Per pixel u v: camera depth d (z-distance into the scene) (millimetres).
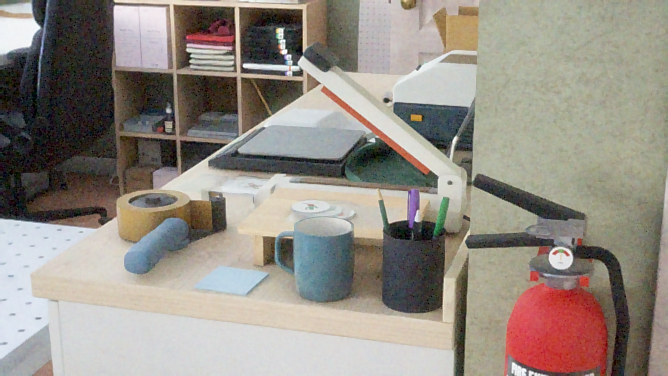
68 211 4071
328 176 1880
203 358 1397
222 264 1463
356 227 1431
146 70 4510
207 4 4336
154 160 4808
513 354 1102
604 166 1120
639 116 1094
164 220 1536
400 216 1476
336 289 1330
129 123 4625
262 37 4314
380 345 1313
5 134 3513
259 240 1442
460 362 1361
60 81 3536
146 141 4794
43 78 3480
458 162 1967
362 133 2022
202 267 1453
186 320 1387
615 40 1079
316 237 1305
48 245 2112
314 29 4346
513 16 1102
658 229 1123
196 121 4721
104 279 1411
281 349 1357
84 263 1468
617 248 1142
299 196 1567
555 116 1120
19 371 1699
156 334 1408
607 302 1164
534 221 1161
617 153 1112
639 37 1071
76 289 1420
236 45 4354
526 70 1115
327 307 1319
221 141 4504
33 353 1735
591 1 1074
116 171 5066
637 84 1085
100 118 3887
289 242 1549
